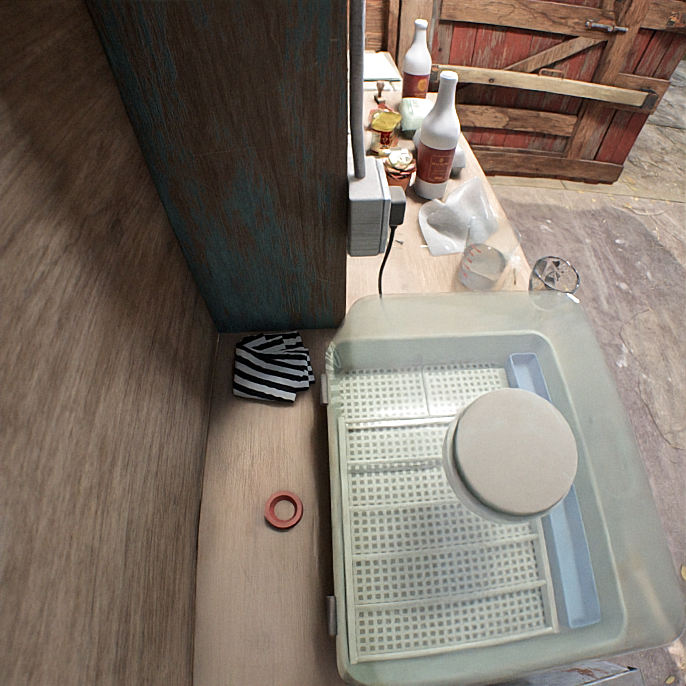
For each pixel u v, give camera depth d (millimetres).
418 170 815
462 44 1584
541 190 2252
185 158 383
